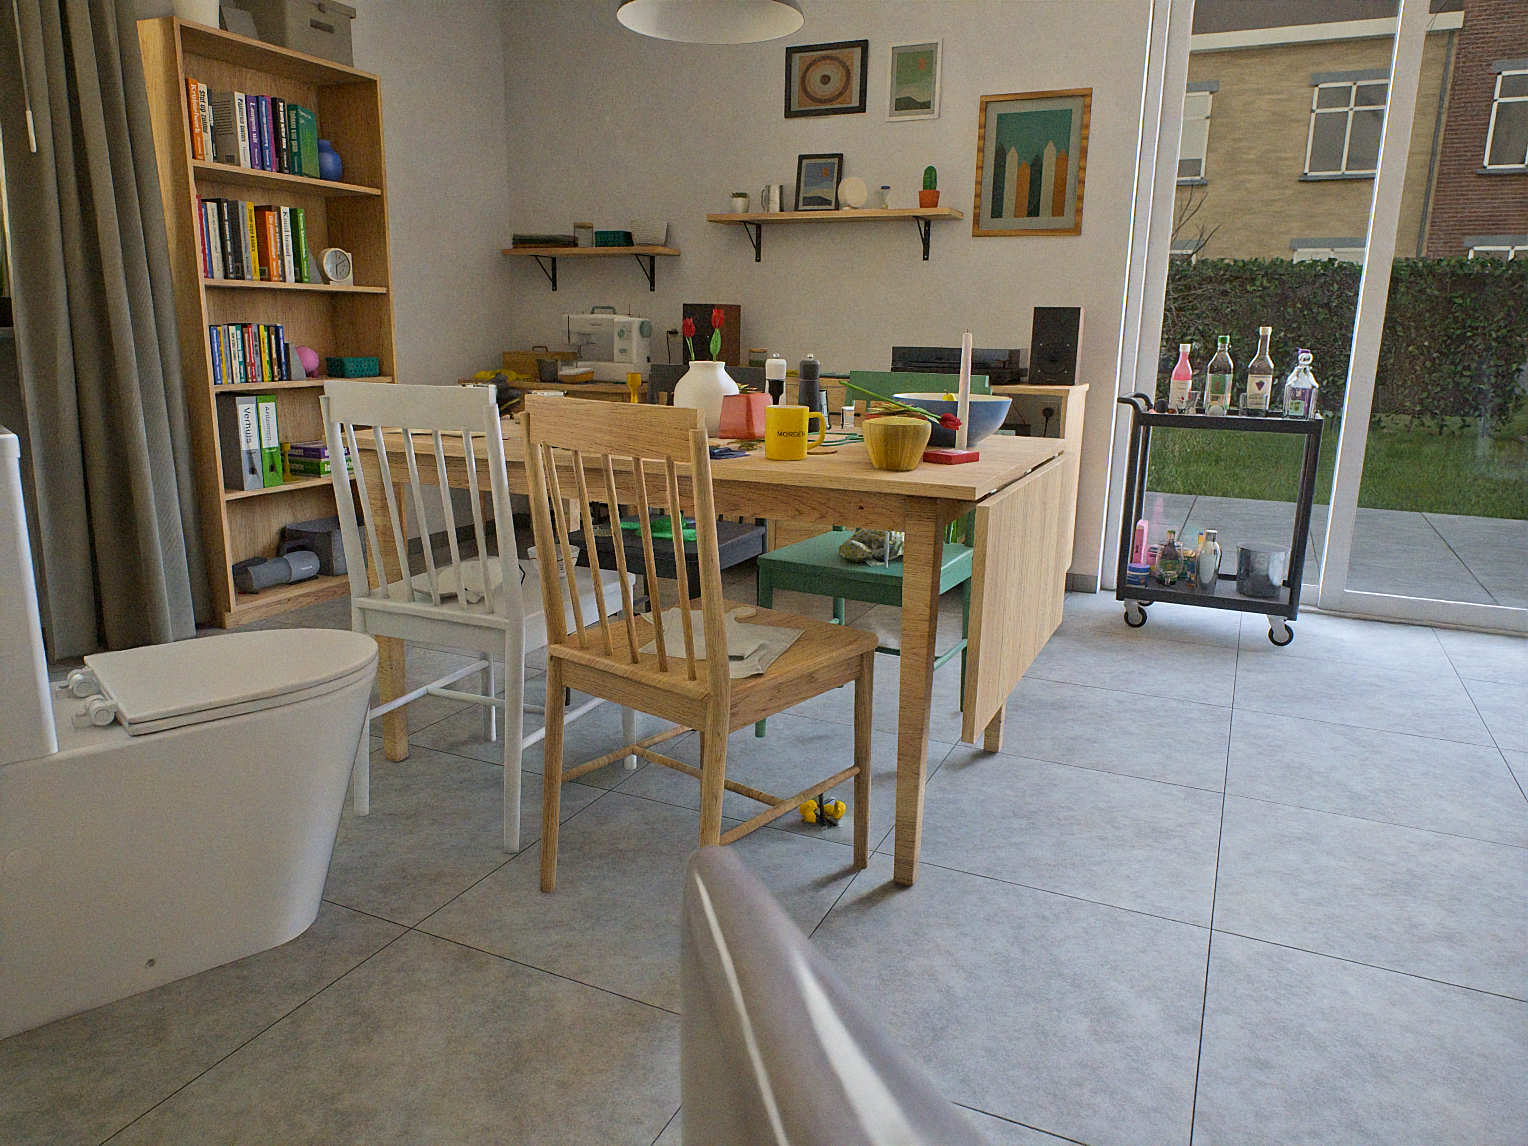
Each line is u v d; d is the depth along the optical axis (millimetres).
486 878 1942
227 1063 1451
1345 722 2796
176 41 3043
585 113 4644
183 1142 1311
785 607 3836
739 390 2448
